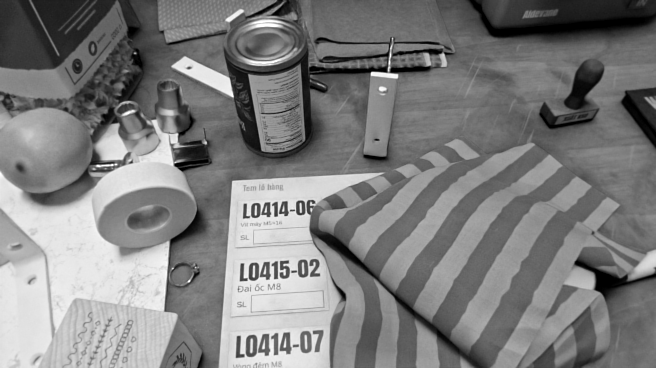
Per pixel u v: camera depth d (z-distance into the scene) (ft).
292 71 1.155
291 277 1.138
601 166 1.362
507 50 1.695
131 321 0.848
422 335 1.034
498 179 1.254
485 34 1.754
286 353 1.027
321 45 1.603
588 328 0.954
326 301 1.101
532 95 1.548
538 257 0.977
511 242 1.003
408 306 1.061
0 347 1.026
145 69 1.623
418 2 1.768
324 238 1.176
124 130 1.306
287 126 1.288
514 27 1.706
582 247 0.986
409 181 1.197
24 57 1.143
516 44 1.717
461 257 0.996
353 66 1.591
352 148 1.402
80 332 0.835
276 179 1.326
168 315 0.855
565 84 1.582
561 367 0.967
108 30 1.357
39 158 1.126
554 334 0.922
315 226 1.130
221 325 1.070
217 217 1.250
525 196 1.179
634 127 1.460
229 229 1.224
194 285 1.130
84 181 1.307
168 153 1.372
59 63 1.183
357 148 1.402
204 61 1.651
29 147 1.117
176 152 1.340
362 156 1.383
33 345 1.012
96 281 1.122
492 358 0.912
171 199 1.078
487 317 0.934
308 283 1.129
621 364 1.020
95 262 1.153
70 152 1.173
